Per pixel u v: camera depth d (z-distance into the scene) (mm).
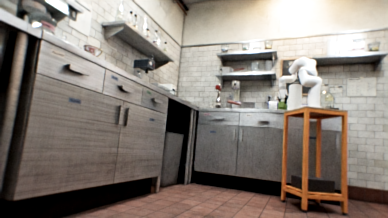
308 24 3278
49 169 1198
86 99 1382
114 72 1586
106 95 1541
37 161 1143
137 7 2848
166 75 3514
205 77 3703
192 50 3846
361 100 2945
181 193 2252
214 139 2838
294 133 2542
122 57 2629
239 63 3541
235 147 2738
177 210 1661
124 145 1698
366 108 2916
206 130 2888
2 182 1051
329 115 2262
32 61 1141
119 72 1618
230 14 3700
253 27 3542
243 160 2687
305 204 1948
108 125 1548
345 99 3003
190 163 2880
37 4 1316
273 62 3310
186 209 1705
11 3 1642
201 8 3892
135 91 1790
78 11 1812
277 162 2561
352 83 2995
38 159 1147
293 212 1912
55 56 1205
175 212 1608
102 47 2363
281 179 2526
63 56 1244
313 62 2442
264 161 2608
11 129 1065
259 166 2619
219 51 3680
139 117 1847
